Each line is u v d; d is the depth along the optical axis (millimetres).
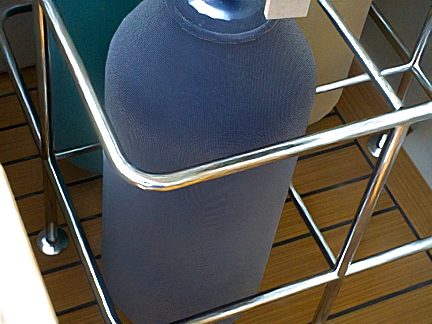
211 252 819
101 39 900
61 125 1030
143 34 705
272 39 692
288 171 790
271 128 708
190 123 692
